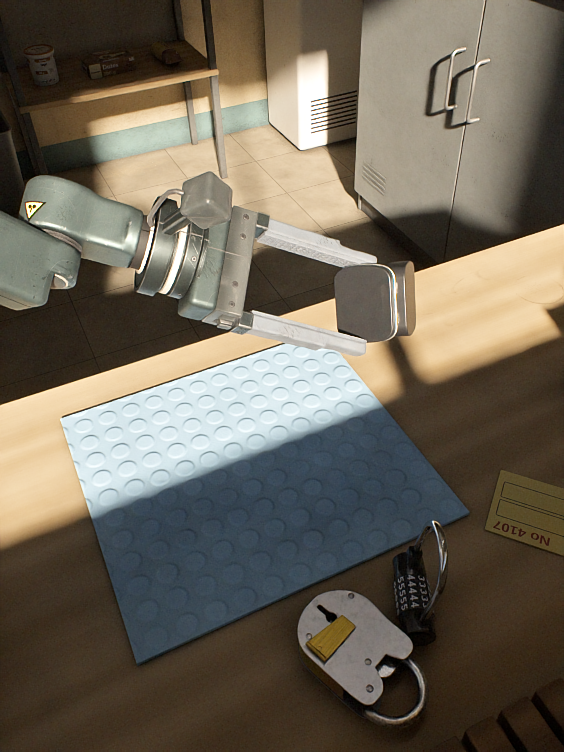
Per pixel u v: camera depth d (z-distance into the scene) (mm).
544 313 848
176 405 747
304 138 2801
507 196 1719
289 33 2582
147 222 453
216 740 504
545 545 610
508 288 888
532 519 629
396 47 1949
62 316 2104
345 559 602
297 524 630
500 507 640
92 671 544
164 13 2601
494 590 582
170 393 761
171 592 585
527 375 769
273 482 666
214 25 2705
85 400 764
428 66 1844
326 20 2534
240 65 2848
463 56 1707
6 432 733
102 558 617
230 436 711
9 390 1873
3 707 527
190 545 618
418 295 884
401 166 2118
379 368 786
